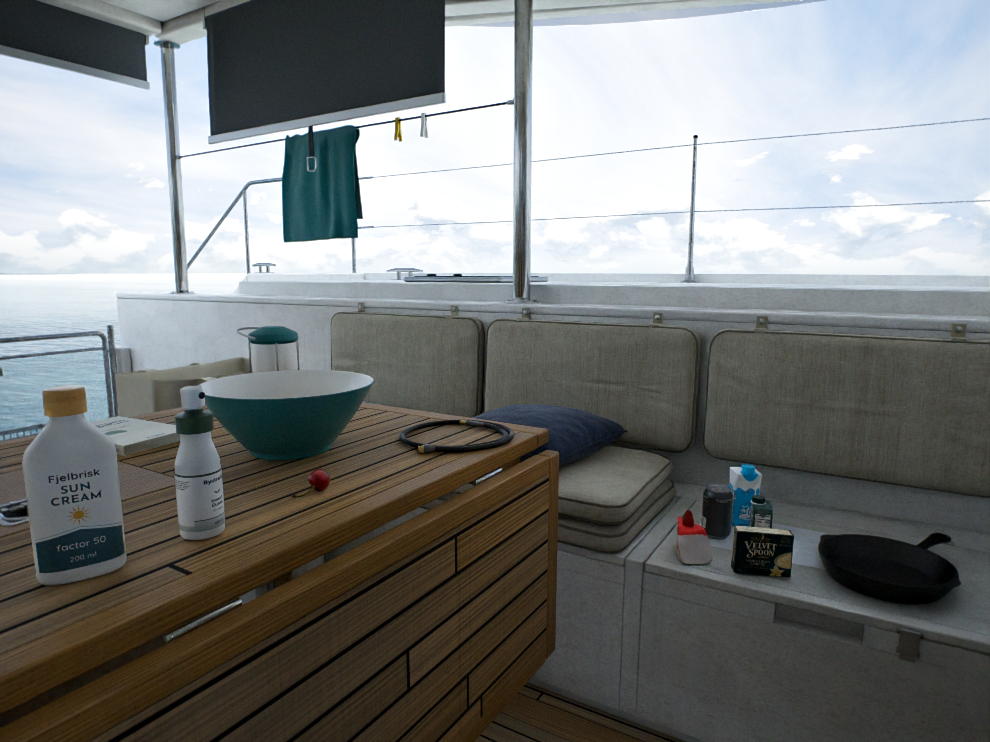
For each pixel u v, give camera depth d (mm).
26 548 593
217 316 2868
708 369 1708
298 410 825
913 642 1067
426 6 2066
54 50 2508
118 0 2558
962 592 1185
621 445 1916
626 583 1351
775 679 1210
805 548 1384
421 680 755
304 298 2560
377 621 676
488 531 863
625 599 1357
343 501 725
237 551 592
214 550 594
